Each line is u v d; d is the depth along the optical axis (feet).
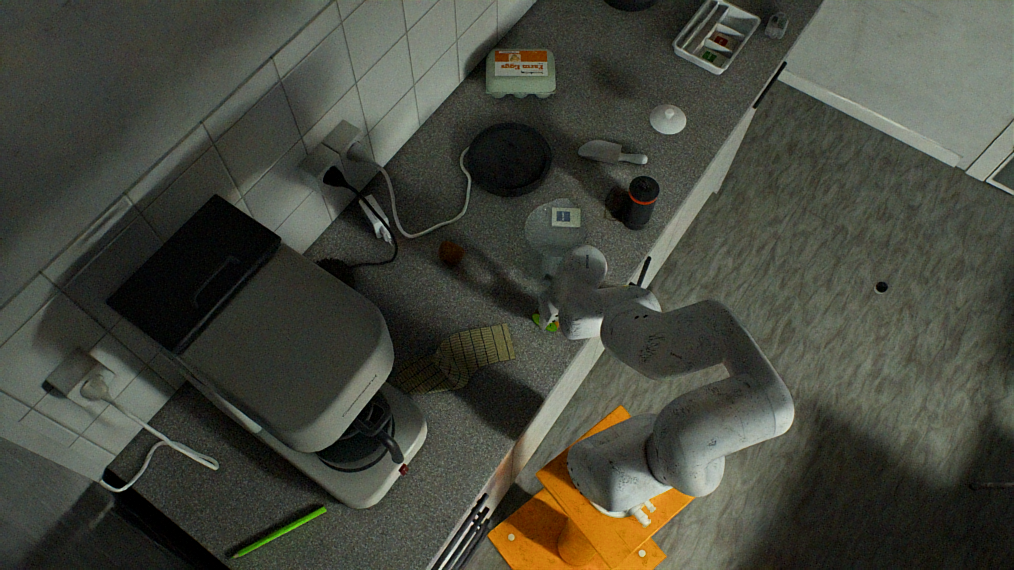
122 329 4.061
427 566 4.383
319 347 3.352
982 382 8.013
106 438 4.459
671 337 3.185
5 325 3.370
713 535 7.334
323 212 5.192
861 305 8.393
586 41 6.100
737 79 5.939
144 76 3.317
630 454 3.520
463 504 4.532
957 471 7.608
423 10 4.902
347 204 5.416
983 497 7.498
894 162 9.219
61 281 3.513
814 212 8.908
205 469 4.614
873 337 8.230
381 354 3.398
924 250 8.696
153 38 3.249
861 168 9.179
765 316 8.331
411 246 5.285
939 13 7.916
